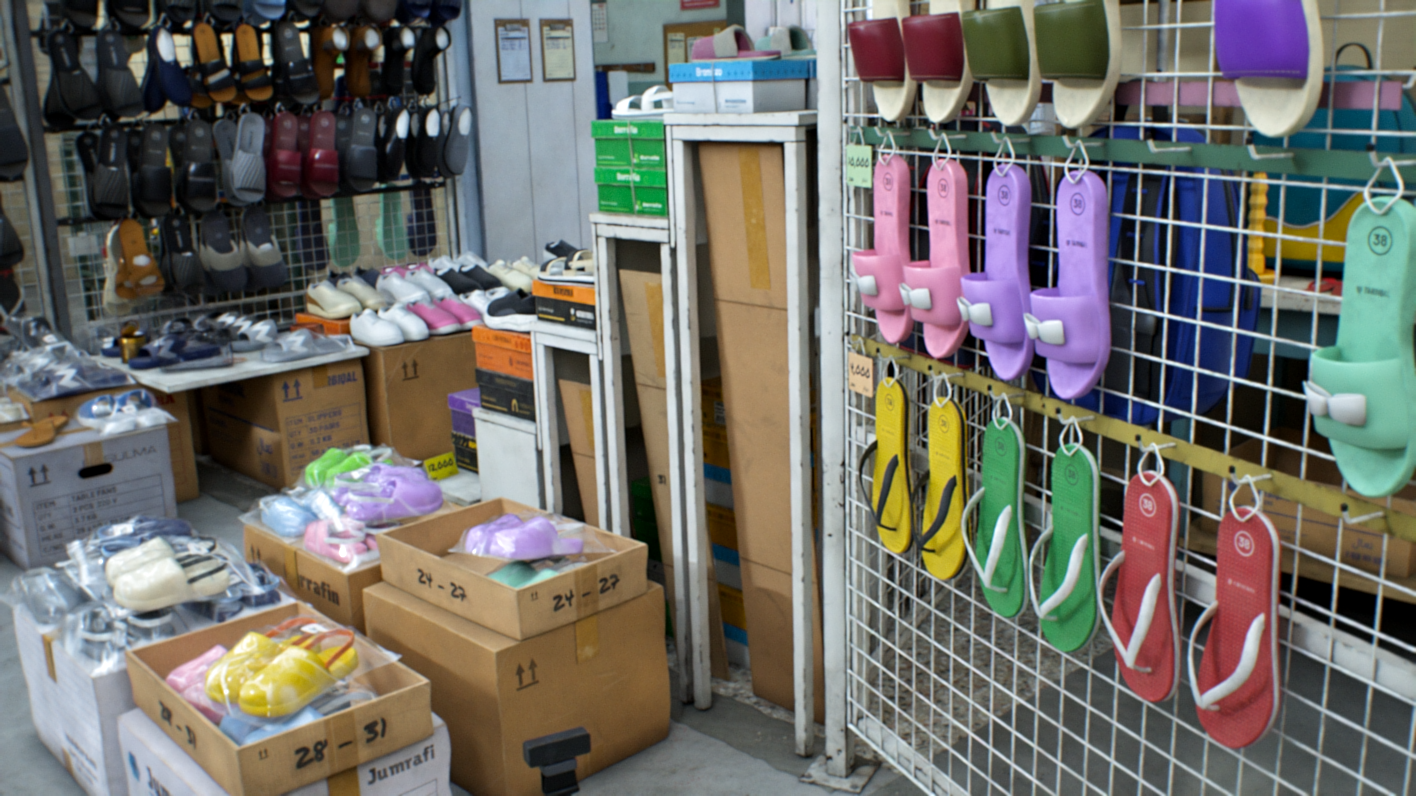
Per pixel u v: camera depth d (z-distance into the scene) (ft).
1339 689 8.292
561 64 18.540
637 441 10.599
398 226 16.957
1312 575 8.196
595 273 8.198
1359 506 3.914
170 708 6.533
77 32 13.740
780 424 7.619
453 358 13.906
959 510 5.733
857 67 5.789
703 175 7.516
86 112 13.619
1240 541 4.241
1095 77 4.513
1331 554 8.278
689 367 7.740
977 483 5.830
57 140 28.007
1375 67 9.056
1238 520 4.232
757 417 7.749
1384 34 8.971
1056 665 8.790
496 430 9.307
